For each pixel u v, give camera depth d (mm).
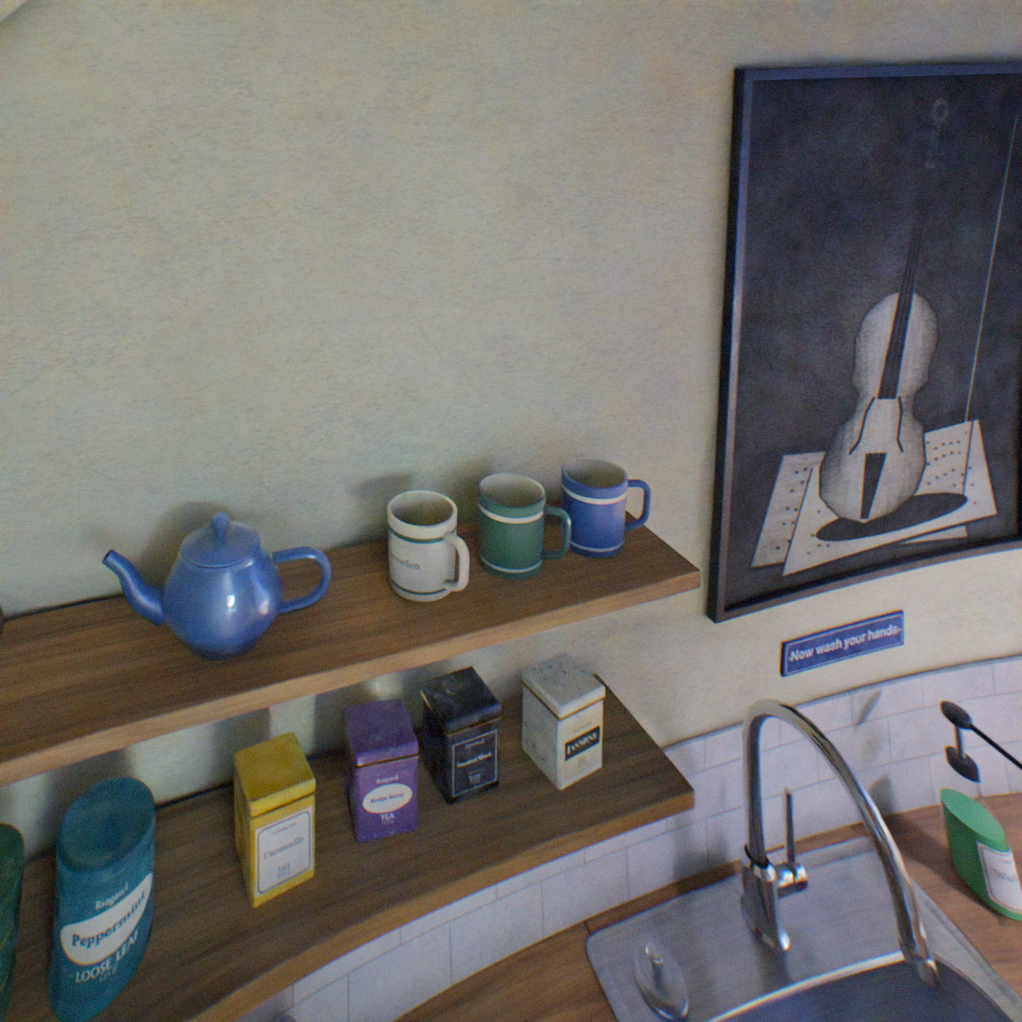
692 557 1312
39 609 980
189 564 886
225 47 972
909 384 1418
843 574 1414
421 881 961
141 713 821
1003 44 1403
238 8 972
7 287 925
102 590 1003
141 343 982
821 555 1398
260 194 1008
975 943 1374
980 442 1495
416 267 1090
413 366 1106
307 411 1063
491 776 1060
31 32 902
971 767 1397
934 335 1424
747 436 1309
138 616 962
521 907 1261
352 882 960
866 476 1411
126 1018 875
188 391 1008
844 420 1377
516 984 1236
